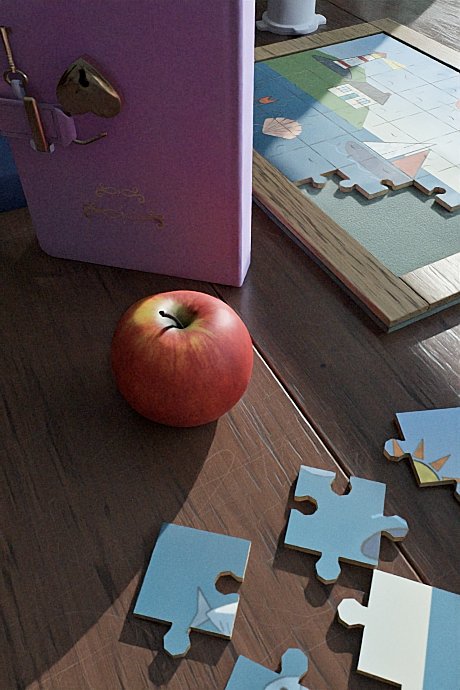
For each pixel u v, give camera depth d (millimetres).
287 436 301
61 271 391
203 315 278
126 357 271
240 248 356
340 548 256
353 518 266
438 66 582
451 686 220
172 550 256
